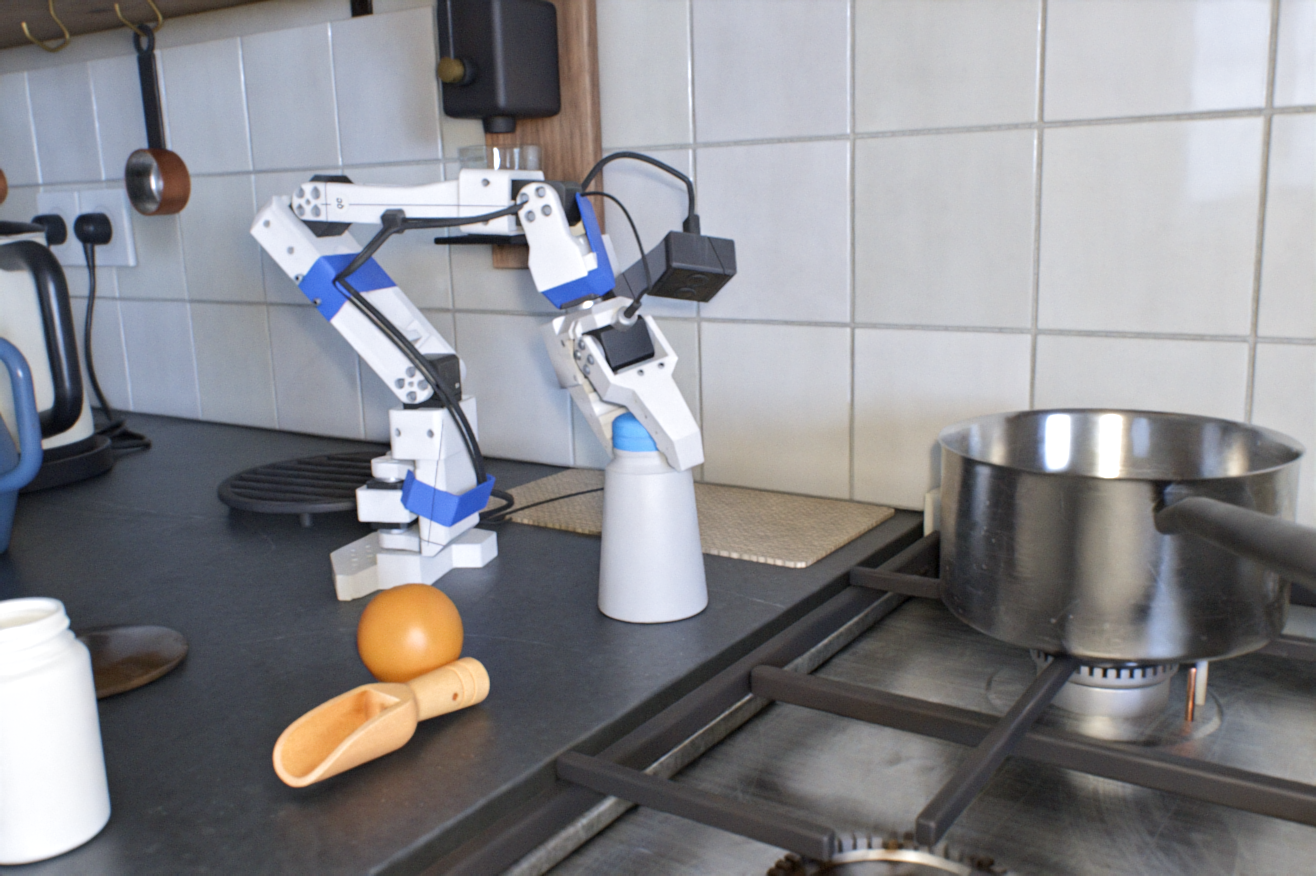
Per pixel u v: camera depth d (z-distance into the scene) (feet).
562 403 3.294
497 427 3.448
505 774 1.568
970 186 2.547
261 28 3.746
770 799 1.729
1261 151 2.229
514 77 2.864
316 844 1.412
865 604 2.243
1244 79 2.219
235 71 3.800
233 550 2.638
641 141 2.993
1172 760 1.535
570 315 2.157
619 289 2.161
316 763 1.565
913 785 1.755
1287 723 1.912
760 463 2.970
